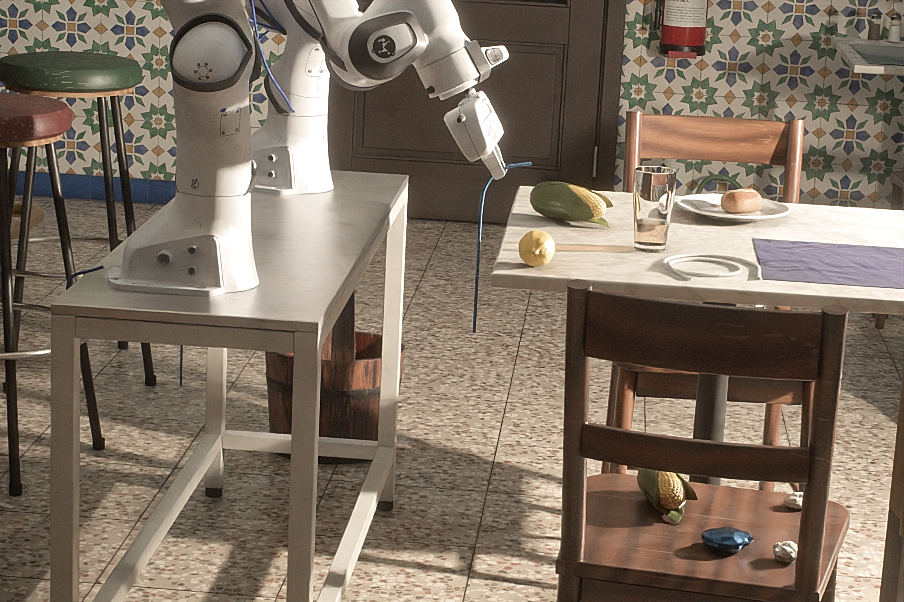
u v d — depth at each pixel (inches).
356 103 271.42
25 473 168.20
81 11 271.62
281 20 147.25
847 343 222.40
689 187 270.23
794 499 114.82
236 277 119.71
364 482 153.89
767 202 138.79
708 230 132.07
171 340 115.08
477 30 267.65
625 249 125.27
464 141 114.42
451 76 115.88
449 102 270.39
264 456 175.51
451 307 229.20
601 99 267.99
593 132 269.48
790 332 97.95
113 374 197.11
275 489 167.48
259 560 152.05
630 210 137.20
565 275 117.69
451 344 213.93
